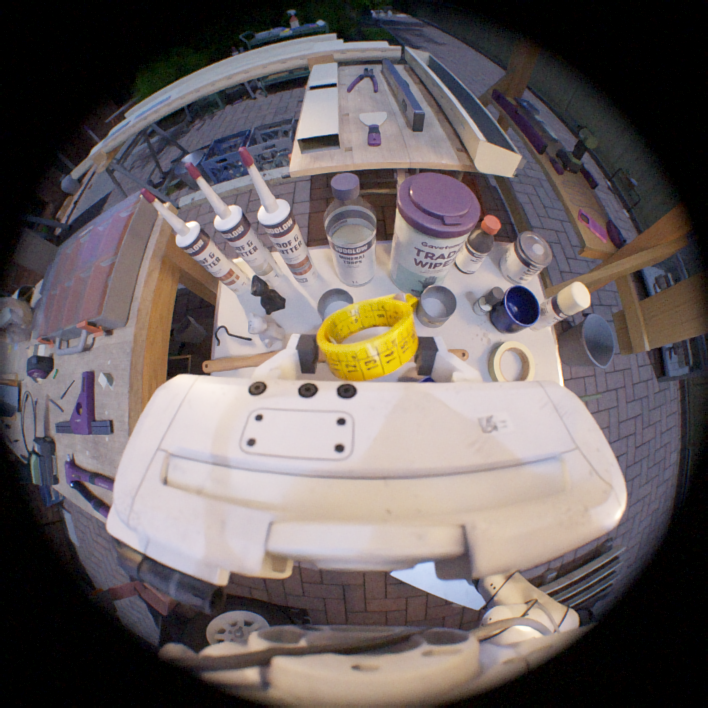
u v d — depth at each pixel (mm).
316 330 495
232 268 441
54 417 317
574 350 963
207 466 69
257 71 672
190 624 599
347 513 60
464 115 377
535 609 219
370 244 373
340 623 901
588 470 56
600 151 1368
